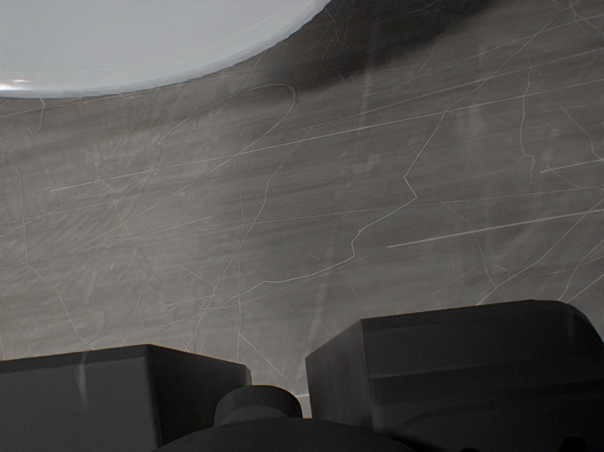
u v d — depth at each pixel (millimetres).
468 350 217
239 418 195
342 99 464
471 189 429
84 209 501
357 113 459
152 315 470
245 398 197
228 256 464
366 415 228
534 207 416
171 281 471
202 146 485
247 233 463
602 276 399
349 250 442
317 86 471
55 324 489
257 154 473
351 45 470
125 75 453
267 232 459
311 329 438
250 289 455
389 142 449
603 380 207
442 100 445
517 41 439
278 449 184
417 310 423
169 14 451
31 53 463
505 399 207
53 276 497
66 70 460
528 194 419
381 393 211
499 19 445
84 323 483
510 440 205
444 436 205
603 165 411
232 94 487
